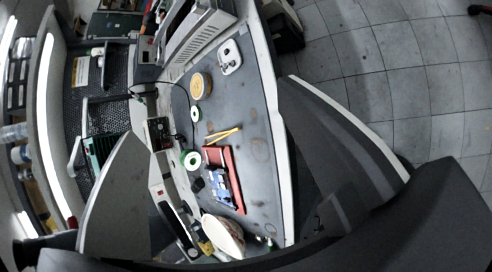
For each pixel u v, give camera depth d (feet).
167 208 0.582
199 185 1.201
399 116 1.577
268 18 1.977
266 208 0.798
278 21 1.822
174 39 0.771
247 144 0.799
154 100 2.034
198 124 1.114
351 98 2.238
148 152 0.219
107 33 5.513
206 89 0.888
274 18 1.847
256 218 0.881
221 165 0.961
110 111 1.355
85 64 0.948
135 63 1.267
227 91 0.825
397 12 0.982
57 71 0.520
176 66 1.061
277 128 0.664
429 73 0.912
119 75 1.440
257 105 0.704
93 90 1.118
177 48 0.780
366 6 1.394
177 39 0.739
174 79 1.342
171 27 0.816
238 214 1.014
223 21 0.624
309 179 3.161
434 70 0.808
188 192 1.712
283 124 0.642
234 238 0.816
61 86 0.660
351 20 1.748
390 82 1.594
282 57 3.035
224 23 0.645
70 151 0.811
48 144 0.404
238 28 0.686
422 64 0.983
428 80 0.964
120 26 6.259
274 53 0.649
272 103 0.656
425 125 1.157
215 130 0.972
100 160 0.697
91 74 1.061
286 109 0.192
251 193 0.859
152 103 2.004
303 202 2.122
